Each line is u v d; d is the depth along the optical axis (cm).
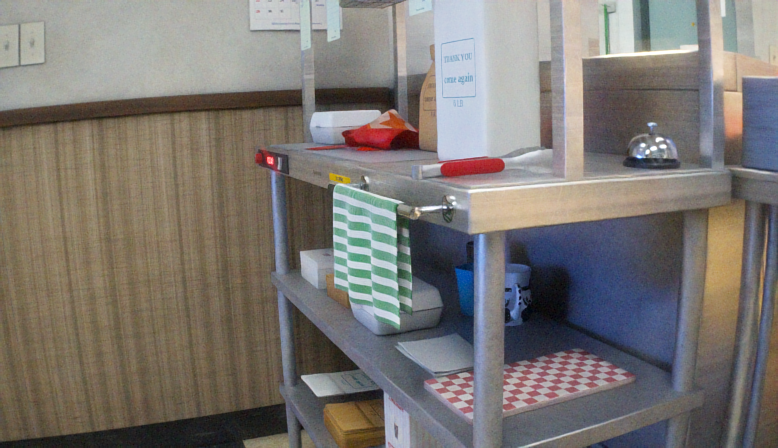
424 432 127.1
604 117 120.0
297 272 184.2
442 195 81.4
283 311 184.6
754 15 267.2
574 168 80.9
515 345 123.4
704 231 94.0
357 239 92.8
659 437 112.7
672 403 95.9
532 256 146.7
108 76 176.2
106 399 188.9
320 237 206.8
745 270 95.7
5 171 168.8
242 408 205.6
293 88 196.8
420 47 209.7
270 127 195.7
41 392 181.0
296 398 180.8
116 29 174.9
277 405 209.8
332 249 180.6
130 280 187.0
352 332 134.1
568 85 78.8
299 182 201.6
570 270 134.4
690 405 97.7
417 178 84.8
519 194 77.9
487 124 94.1
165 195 187.3
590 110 123.4
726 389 108.1
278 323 205.9
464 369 111.9
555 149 81.9
